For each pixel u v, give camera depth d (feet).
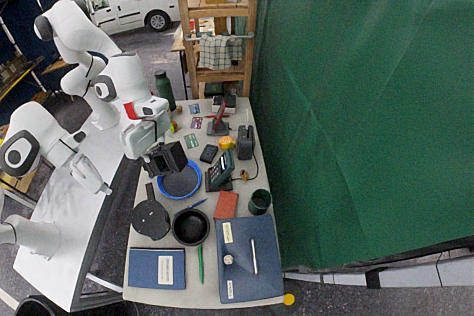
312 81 1.698
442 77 0.381
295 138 2.289
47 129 0.995
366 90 0.946
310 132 1.831
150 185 2.242
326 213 1.564
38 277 1.452
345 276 1.105
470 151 0.289
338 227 1.345
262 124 4.140
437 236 0.413
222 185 2.175
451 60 0.316
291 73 2.181
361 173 1.077
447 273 0.295
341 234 1.280
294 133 2.309
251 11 2.082
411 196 0.616
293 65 2.078
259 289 1.248
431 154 0.500
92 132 3.052
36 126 0.925
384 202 0.830
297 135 2.218
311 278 1.689
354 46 0.957
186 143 2.656
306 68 1.753
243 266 1.387
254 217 1.659
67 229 1.926
